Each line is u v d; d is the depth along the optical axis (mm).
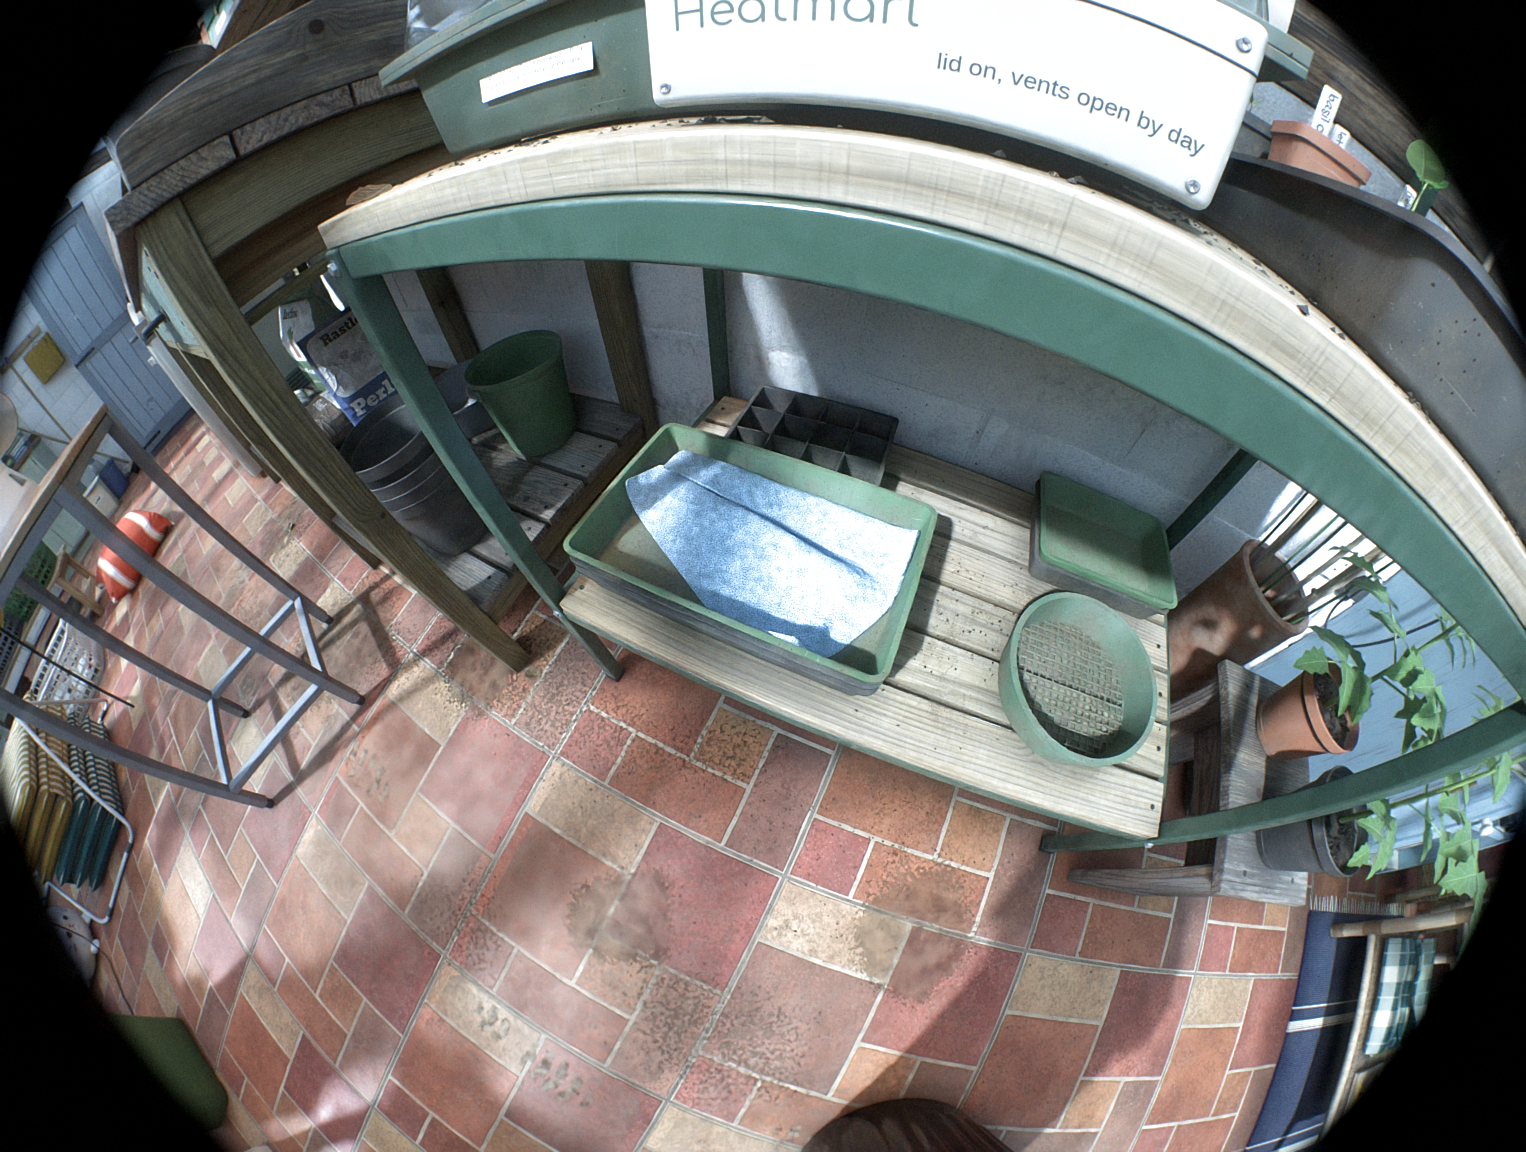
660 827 665
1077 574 521
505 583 702
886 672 407
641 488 564
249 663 764
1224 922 474
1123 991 451
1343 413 58
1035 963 513
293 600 726
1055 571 526
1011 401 606
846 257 105
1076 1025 433
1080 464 625
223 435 944
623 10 100
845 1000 510
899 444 773
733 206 103
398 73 117
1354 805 151
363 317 209
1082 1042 411
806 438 696
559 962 528
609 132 118
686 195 106
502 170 110
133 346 1031
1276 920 435
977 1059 429
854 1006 503
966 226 86
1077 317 89
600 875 616
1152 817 388
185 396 744
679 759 729
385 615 863
